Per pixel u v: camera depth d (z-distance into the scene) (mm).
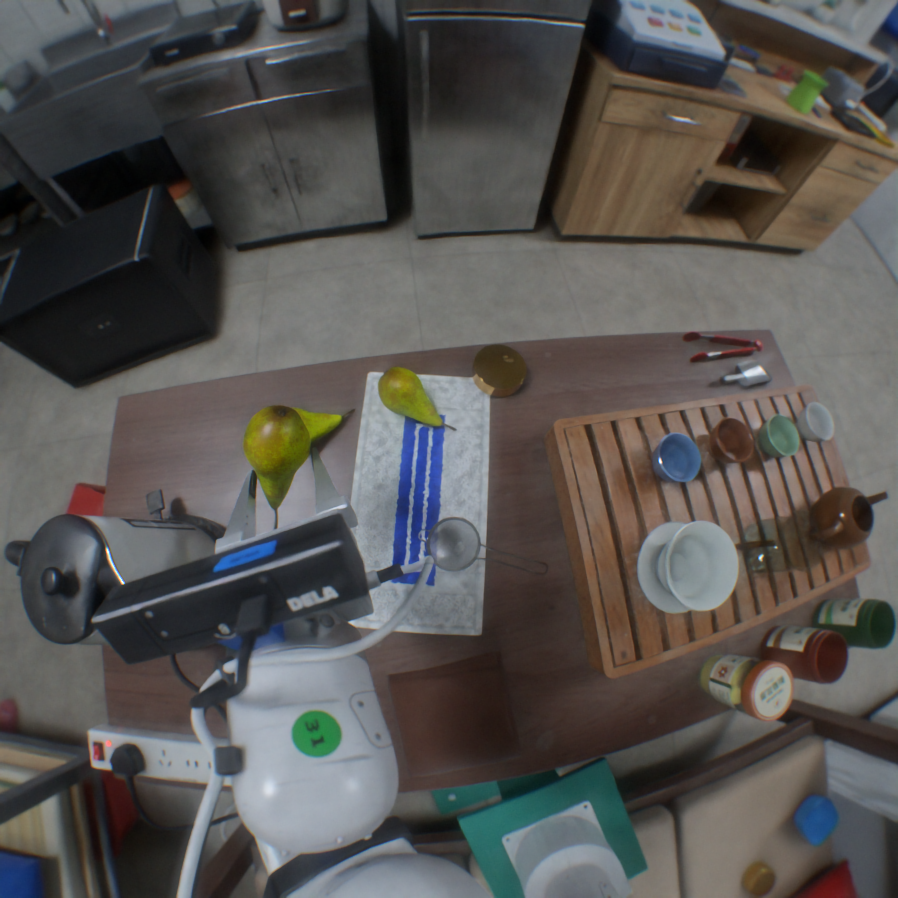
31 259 932
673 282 1519
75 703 882
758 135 1290
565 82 922
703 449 475
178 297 1126
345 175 1243
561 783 404
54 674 908
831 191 1185
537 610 457
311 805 109
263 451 287
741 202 1530
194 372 1317
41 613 233
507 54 836
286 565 140
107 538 276
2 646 914
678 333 606
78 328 1037
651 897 472
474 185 1291
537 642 443
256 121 972
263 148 1069
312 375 561
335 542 144
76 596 242
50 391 1282
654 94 893
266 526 485
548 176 1482
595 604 408
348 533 164
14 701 850
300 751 123
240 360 1336
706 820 530
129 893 661
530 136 1108
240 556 148
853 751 736
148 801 795
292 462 302
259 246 1536
